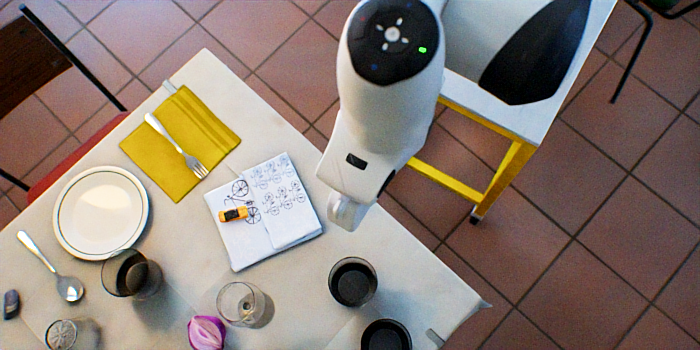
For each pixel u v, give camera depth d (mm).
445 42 502
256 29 2240
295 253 1233
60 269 1242
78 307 1218
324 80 2169
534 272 1946
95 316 1212
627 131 2070
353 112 503
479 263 1960
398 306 1195
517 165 1413
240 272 1226
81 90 2194
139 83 2192
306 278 1218
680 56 2143
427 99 477
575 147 2061
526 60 477
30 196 1598
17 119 2169
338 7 2253
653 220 1979
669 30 2174
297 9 2258
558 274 1940
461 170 2052
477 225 1996
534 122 1275
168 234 1255
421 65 440
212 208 1255
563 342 1880
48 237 1263
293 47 2212
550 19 472
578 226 1983
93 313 1214
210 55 1372
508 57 482
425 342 1173
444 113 2114
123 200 1273
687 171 2021
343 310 1197
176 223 1261
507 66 486
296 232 1229
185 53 2222
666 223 1975
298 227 1232
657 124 2074
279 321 1195
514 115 1282
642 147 2052
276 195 1257
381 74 443
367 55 443
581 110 2099
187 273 1230
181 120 1326
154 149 1309
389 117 483
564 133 2077
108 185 1283
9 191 2094
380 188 568
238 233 1238
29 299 1227
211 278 1225
